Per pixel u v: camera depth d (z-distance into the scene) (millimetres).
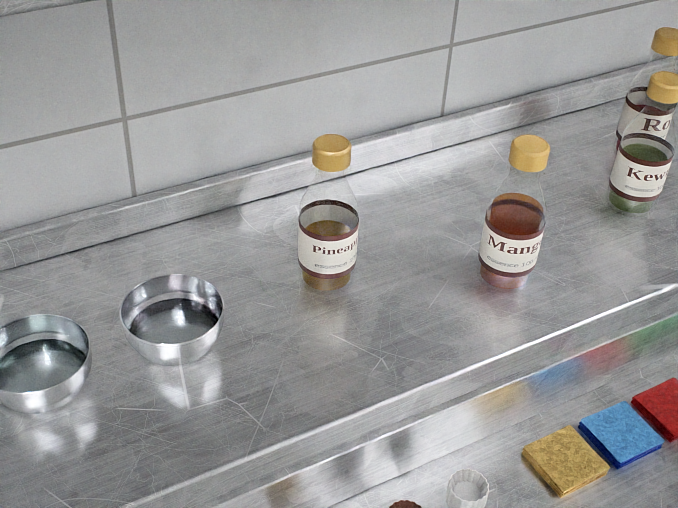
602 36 884
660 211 783
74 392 578
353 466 1088
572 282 704
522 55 844
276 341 640
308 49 720
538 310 677
